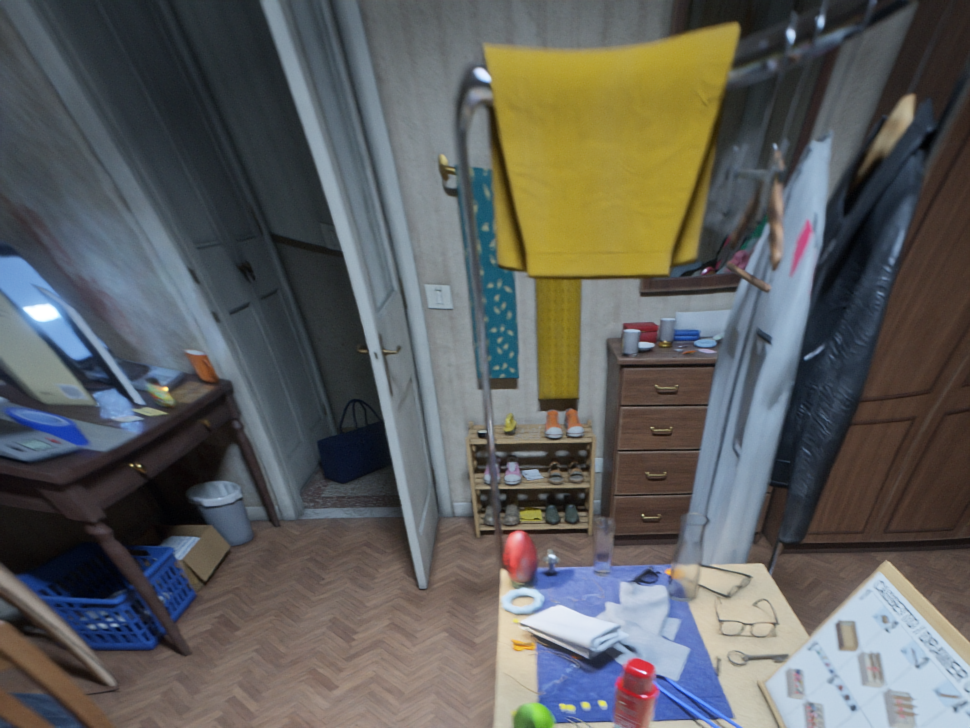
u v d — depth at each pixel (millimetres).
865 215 1254
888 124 1286
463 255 2639
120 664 2415
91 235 2710
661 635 1306
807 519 1484
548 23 2380
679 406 2682
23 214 2719
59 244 2743
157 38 3311
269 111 3588
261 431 3089
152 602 2257
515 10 2369
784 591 2868
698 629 1327
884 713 900
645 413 2693
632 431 2749
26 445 1967
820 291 1367
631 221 1257
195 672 2380
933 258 2315
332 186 1883
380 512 3532
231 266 3253
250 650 2491
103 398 2474
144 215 2638
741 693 1167
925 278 2342
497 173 1237
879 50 2521
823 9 1191
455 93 2428
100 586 2658
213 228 3211
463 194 1234
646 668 874
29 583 2397
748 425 1352
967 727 776
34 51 2509
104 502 2103
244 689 2301
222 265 3173
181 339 2857
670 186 1236
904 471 2819
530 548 1385
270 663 2425
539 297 2665
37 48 2505
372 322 2063
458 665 2422
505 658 1251
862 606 1007
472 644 2533
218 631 2596
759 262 1417
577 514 3309
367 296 2022
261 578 2942
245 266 3380
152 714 2193
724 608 1400
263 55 3520
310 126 1837
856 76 2531
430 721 2168
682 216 1259
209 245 3120
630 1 2379
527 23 2378
